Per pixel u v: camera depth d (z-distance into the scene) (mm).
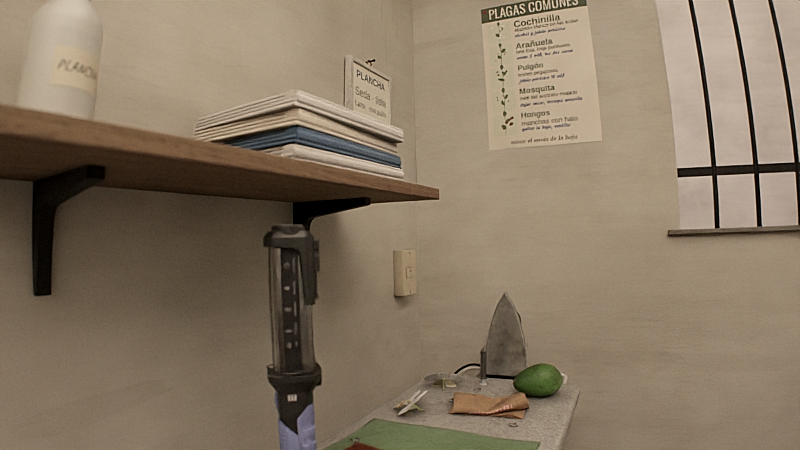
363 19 1061
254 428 697
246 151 413
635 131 1022
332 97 942
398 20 1231
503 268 1172
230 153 395
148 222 553
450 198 1246
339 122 587
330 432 882
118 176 416
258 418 708
